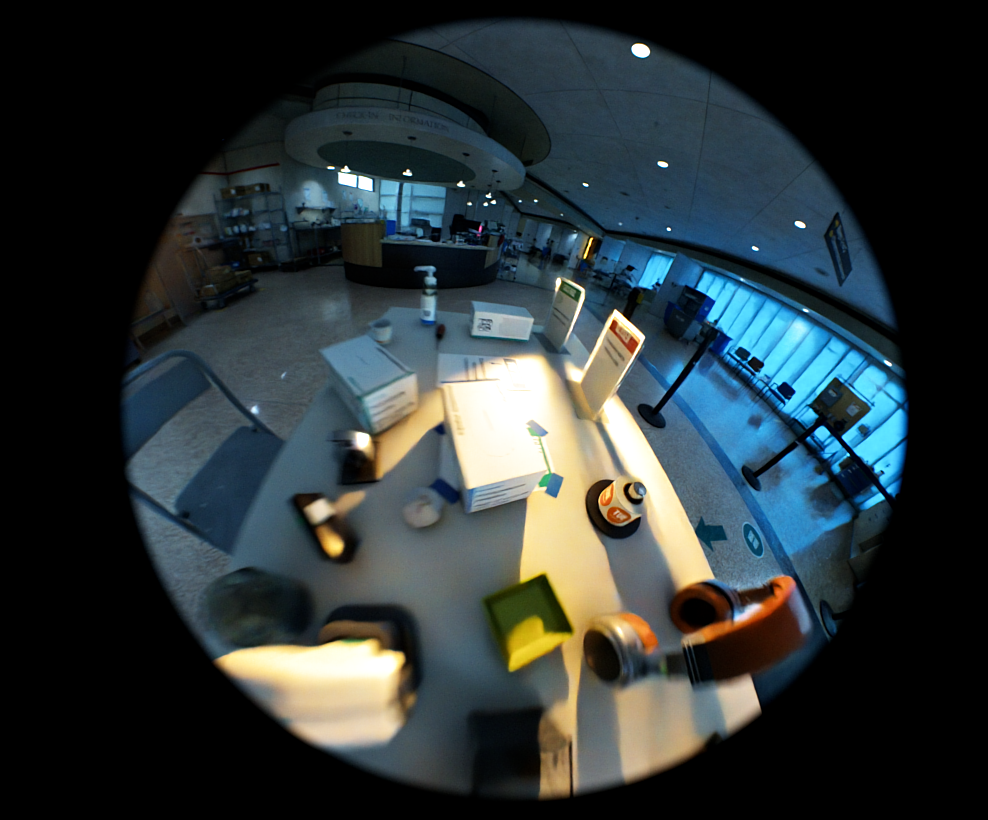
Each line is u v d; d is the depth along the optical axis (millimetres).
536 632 182
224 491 333
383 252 2554
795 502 1527
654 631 192
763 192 1447
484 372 521
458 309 2728
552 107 1730
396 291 2866
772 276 3494
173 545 319
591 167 3511
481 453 257
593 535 292
